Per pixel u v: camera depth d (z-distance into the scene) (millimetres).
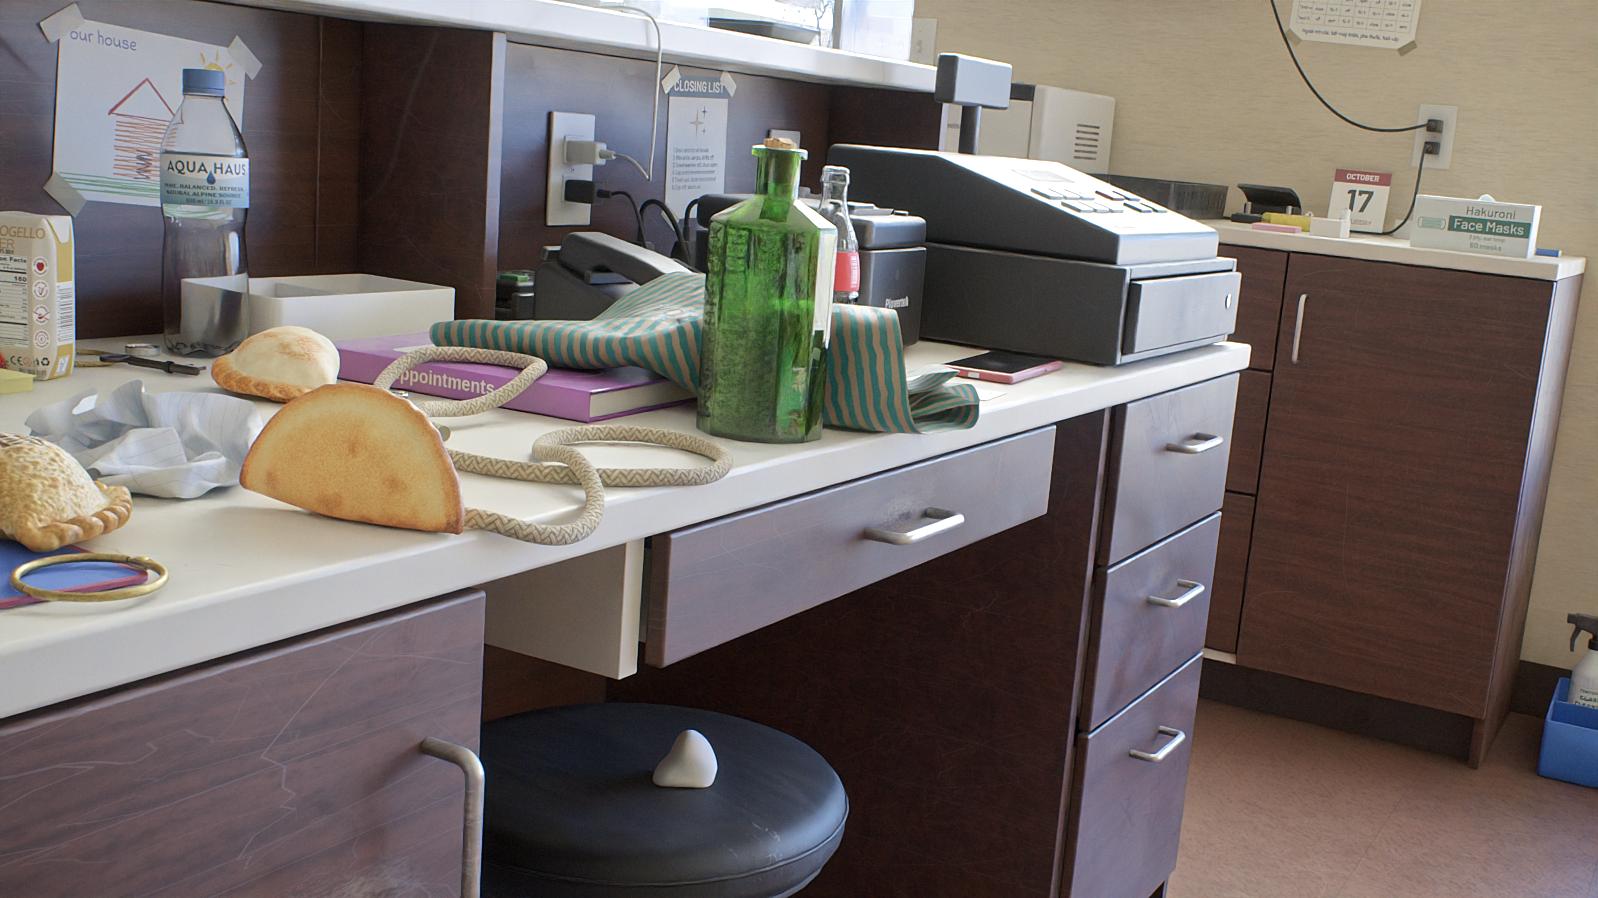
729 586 1067
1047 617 1733
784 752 1493
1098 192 1911
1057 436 1700
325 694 763
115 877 677
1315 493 2975
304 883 771
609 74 1819
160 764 687
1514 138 3139
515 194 1718
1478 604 2875
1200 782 2752
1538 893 2439
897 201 1790
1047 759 1755
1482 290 2802
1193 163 3419
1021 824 1779
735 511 1053
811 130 2209
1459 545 2875
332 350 1164
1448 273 2823
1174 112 3423
